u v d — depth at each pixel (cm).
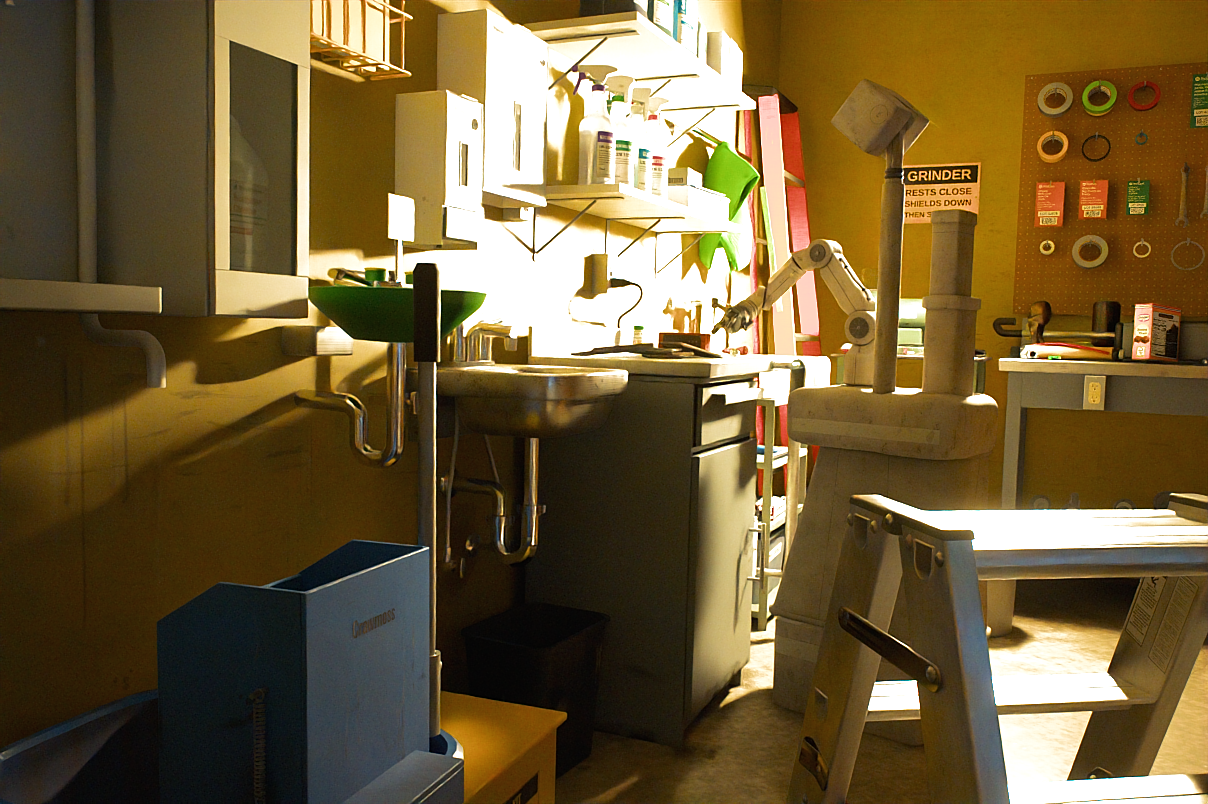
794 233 423.6
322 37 163.8
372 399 195.2
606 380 208.0
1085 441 405.8
